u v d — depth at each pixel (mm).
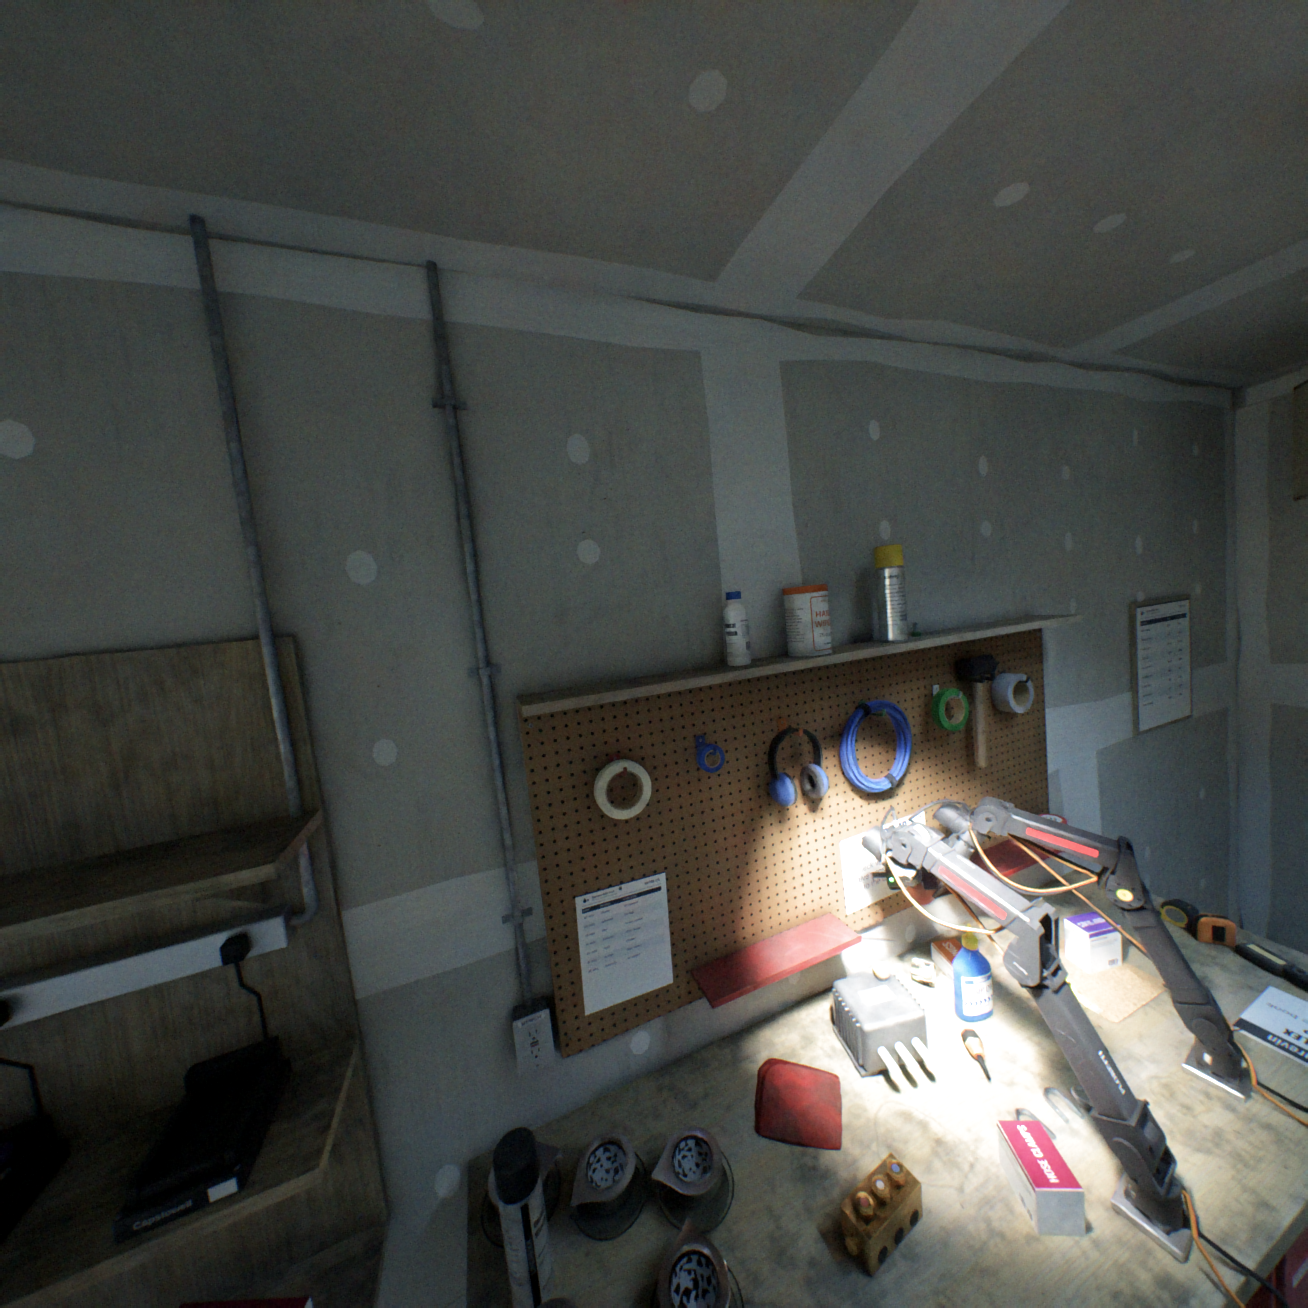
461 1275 939
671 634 1057
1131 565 1705
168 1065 746
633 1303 717
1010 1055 1028
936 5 544
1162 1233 723
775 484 1143
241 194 685
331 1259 818
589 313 966
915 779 1315
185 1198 595
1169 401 1759
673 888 1054
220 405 757
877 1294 701
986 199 833
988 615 1436
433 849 894
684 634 1069
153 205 687
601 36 541
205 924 757
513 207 752
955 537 1373
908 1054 982
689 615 1072
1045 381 1496
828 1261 741
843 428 1212
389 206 728
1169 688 1800
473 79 571
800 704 1163
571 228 804
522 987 948
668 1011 1060
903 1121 923
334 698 828
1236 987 1133
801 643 1076
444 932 906
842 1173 851
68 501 698
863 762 1243
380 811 859
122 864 666
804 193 782
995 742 1432
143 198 675
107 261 704
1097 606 1638
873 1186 765
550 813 948
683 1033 1102
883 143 708
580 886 976
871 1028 1000
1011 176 790
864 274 999
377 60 542
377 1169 860
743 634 1028
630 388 1003
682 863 1060
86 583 708
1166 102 689
